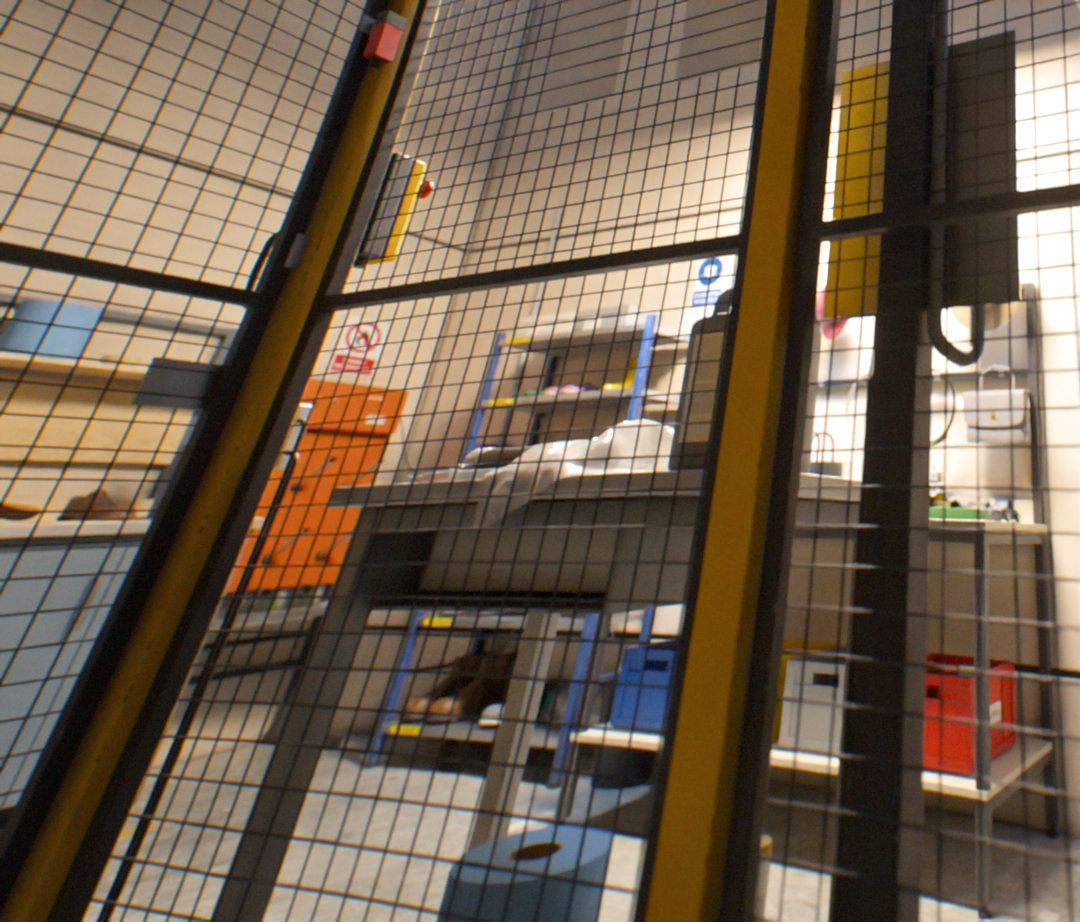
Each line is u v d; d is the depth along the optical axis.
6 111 3.450
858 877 0.747
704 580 0.872
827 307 1.098
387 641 4.066
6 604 2.807
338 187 1.470
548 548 1.237
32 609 2.851
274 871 1.160
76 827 1.134
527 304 4.584
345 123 1.525
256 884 1.143
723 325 1.162
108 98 3.692
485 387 3.940
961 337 3.349
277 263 1.402
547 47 5.454
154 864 1.101
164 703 1.185
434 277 4.769
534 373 4.353
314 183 1.466
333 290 1.406
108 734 1.164
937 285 0.992
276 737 3.856
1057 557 2.877
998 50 1.137
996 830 2.610
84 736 1.180
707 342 1.159
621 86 4.978
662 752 0.841
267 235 4.094
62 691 2.894
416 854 0.950
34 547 2.869
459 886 1.071
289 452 1.313
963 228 1.051
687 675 0.841
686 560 1.236
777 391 0.944
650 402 3.787
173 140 3.849
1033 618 2.841
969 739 2.266
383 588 1.290
